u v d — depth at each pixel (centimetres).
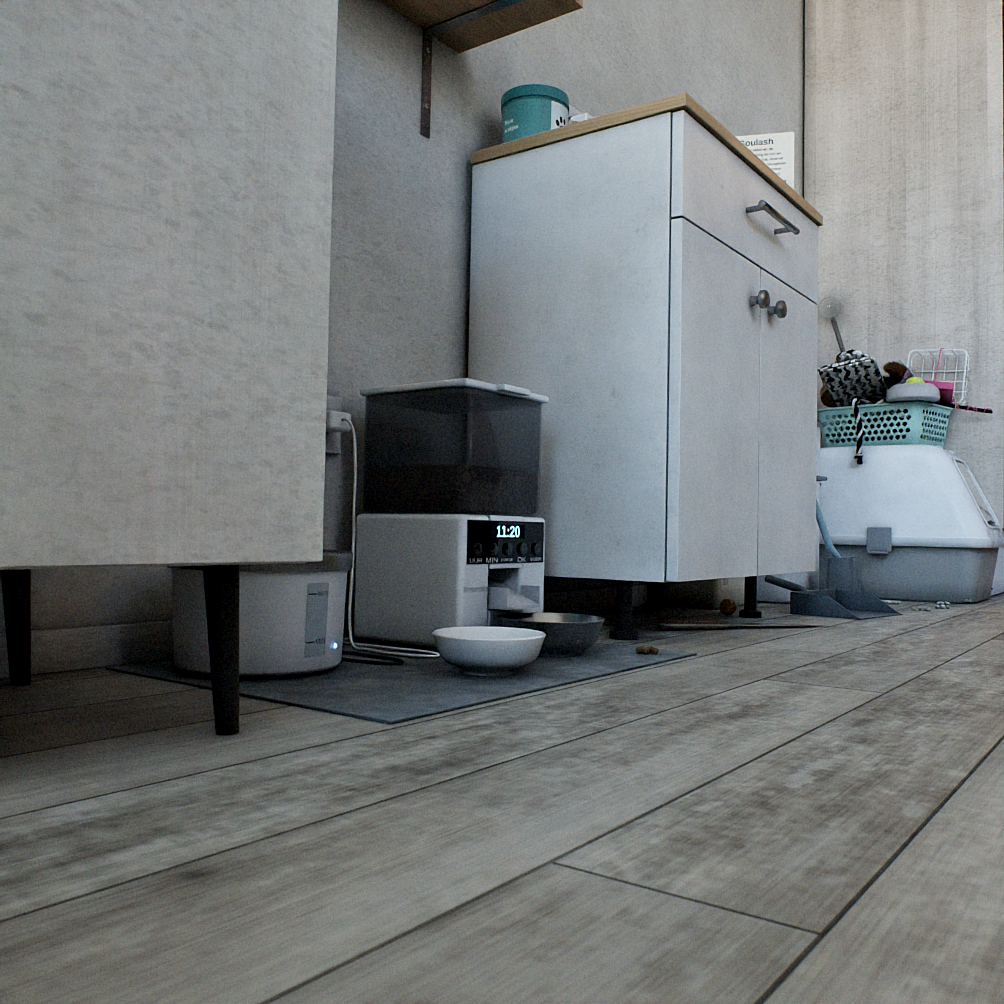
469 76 154.4
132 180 57.5
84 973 32.3
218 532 62.7
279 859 43.9
